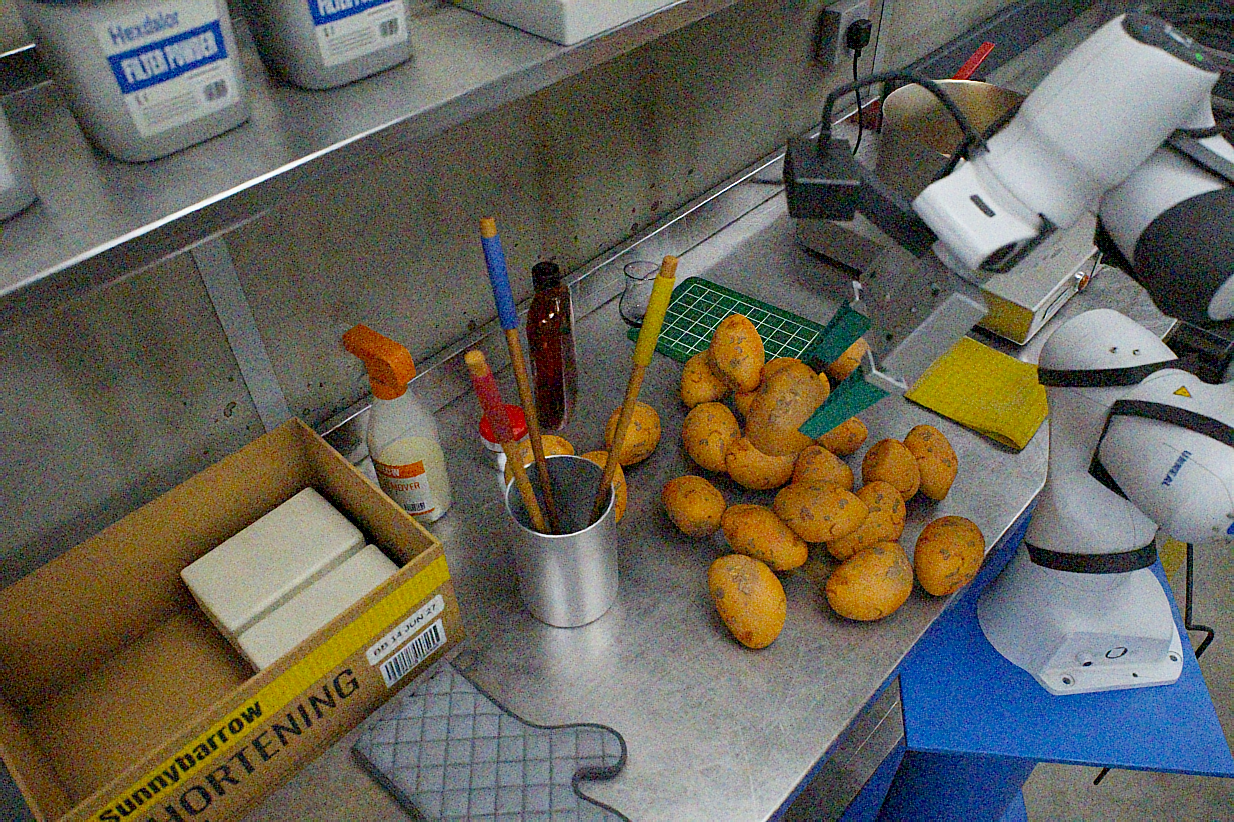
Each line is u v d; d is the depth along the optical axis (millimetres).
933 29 1712
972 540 925
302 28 618
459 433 1136
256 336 937
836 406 752
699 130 1327
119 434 877
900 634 915
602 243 1288
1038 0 1951
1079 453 867
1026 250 630
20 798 996
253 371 955
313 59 635
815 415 776
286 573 898
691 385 1125
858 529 945
